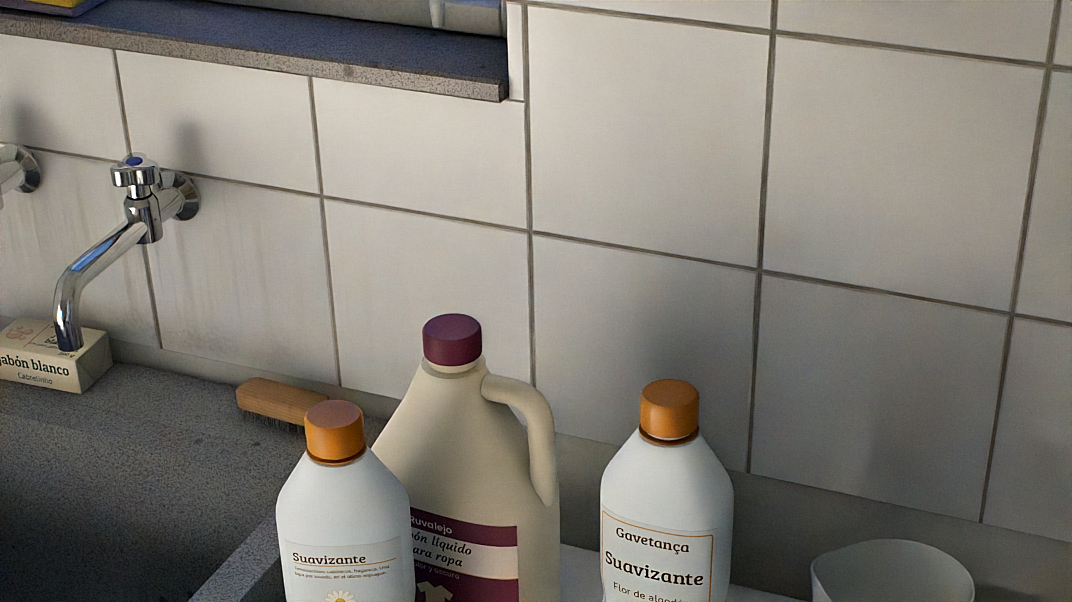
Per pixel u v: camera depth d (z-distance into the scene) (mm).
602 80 1467
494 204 1578
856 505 1597
